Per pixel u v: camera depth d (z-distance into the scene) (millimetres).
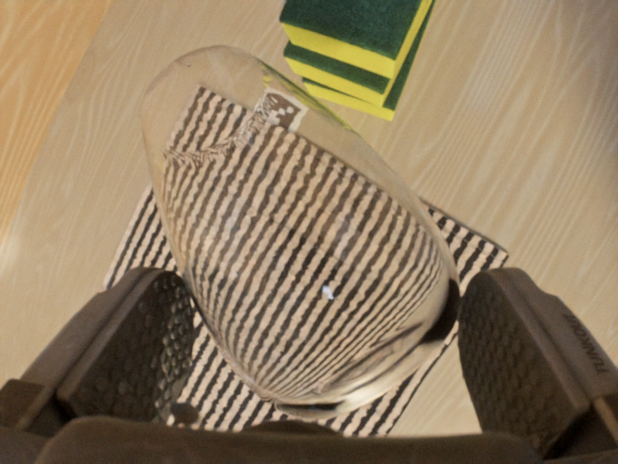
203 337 351
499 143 297
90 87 385
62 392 52
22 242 409
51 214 398
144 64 369
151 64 367
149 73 368
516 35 291
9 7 280
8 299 417
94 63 384
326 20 216
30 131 377
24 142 377
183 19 359
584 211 281
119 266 371
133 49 372
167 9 363
